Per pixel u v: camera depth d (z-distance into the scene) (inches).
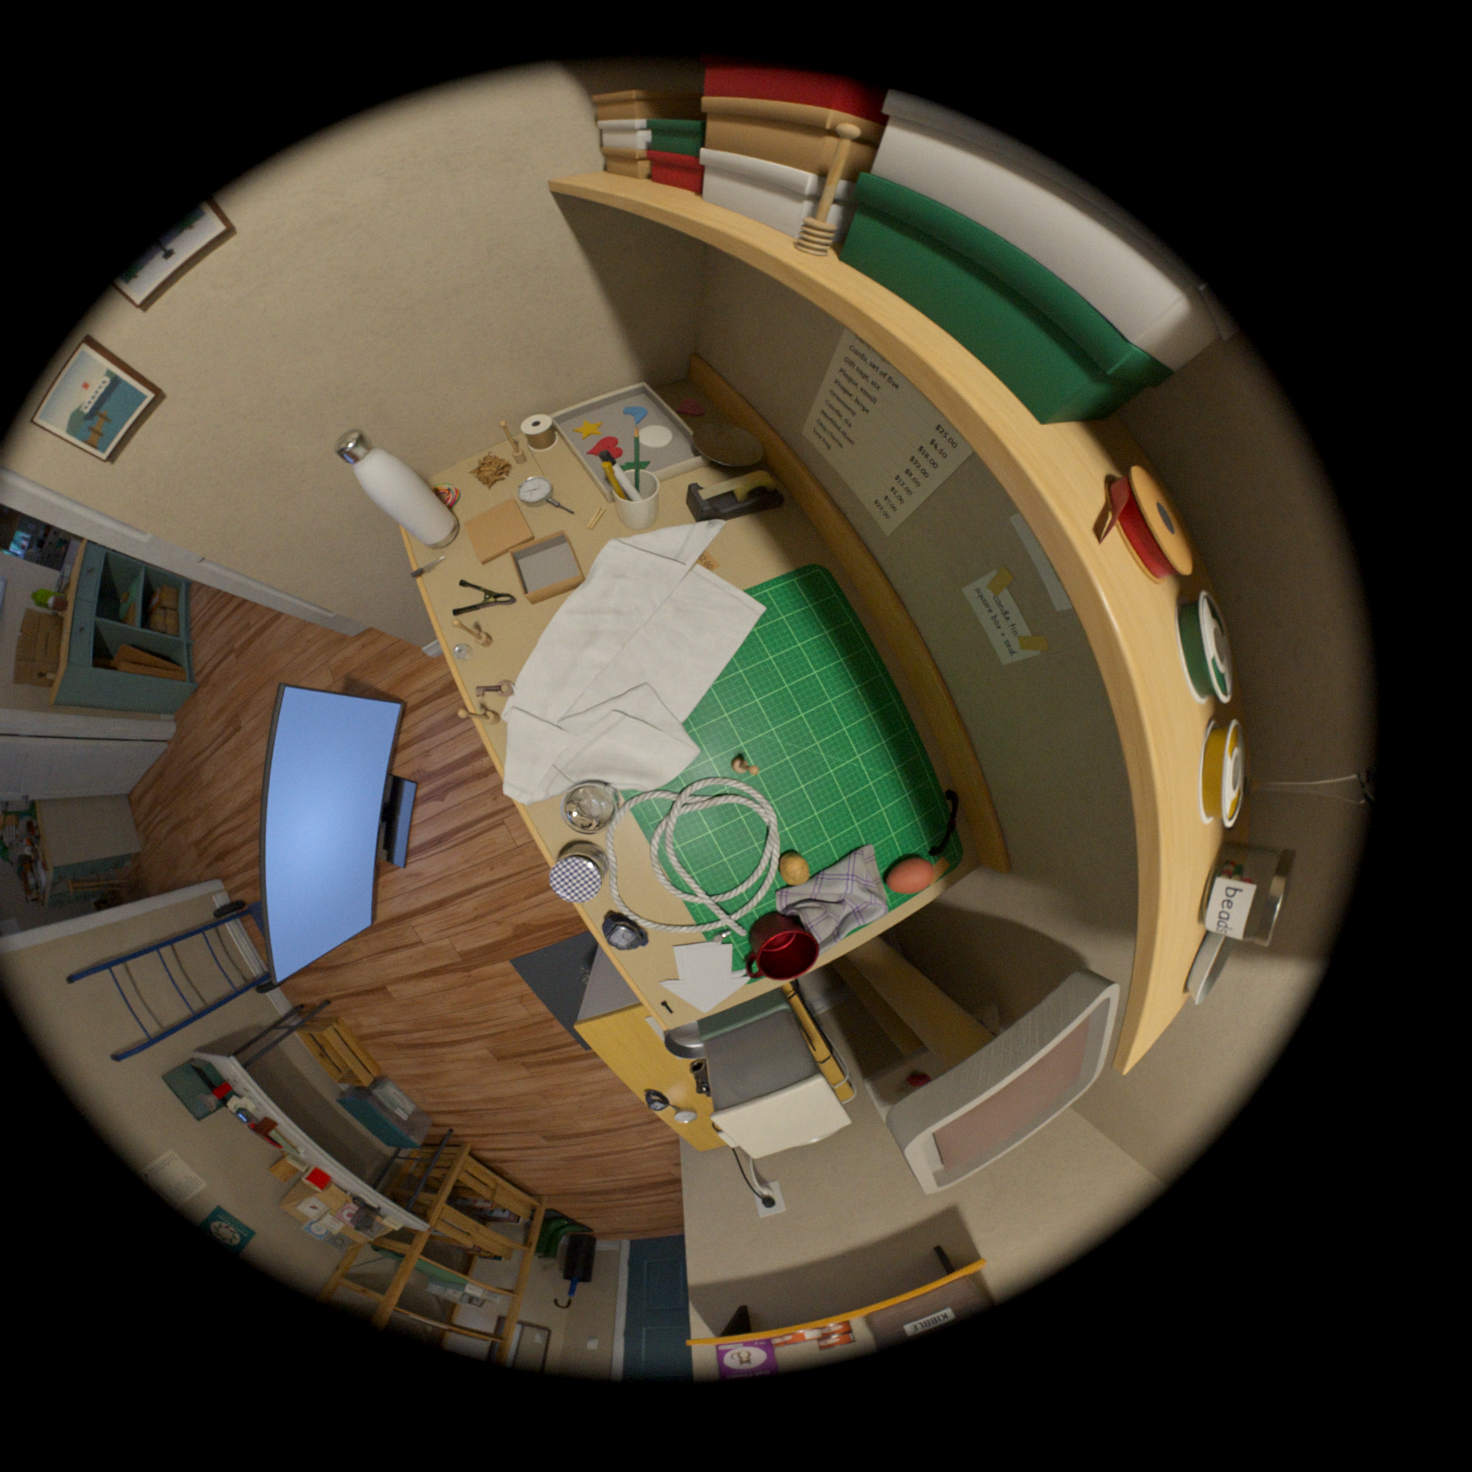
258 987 41.97
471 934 50.74
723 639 22.87
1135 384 2.43
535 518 23.54
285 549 21.18
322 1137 29.48
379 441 18.20
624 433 23.82
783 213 3.96
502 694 22.59
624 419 23.91
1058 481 4.12
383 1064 48.42
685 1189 22.45
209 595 54.19
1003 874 20.52
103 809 40.89
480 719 22.76
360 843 44.65
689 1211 18.91
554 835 22.36
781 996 24.73
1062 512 4.07
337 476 18.69
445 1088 48.32
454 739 52.50
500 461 22.94
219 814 51.35
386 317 10.22
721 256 12.02
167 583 47.90
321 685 52.94
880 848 22.21
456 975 50.23
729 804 22.39
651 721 22.28
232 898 50.25
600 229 9.49
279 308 5.91
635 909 22.09
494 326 14.14
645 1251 38.02
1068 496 4.10
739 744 22.59
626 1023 29.02
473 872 51.36
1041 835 16.15
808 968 18.70
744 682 22.81
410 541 23.49
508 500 23.09
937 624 18.61
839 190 2.64
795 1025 21.33
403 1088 48.01
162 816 50.99
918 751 22.58
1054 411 3.72
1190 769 3.81
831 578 23.23
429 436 20.17
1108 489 4.07
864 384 12.88
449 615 23.14
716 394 22.92
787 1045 21.22
